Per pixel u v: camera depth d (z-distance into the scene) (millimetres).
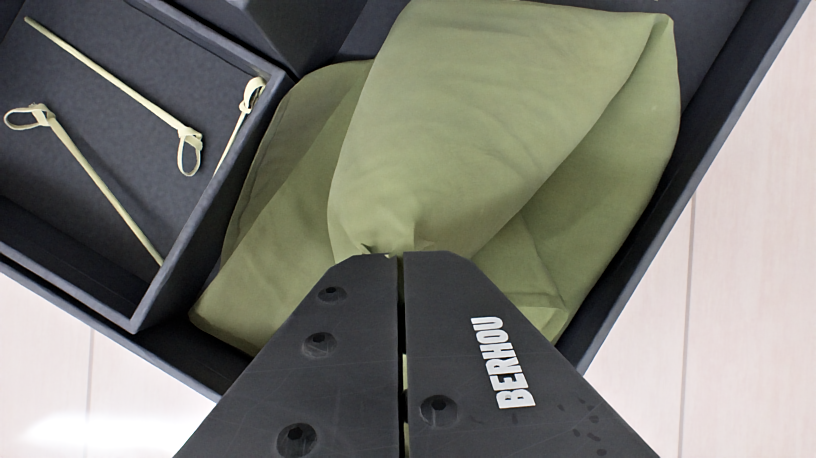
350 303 110
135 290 200
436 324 102
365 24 212
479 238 152
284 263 200
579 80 166
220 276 196
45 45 215
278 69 173
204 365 189
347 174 155
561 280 186
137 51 213
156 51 213
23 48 215
